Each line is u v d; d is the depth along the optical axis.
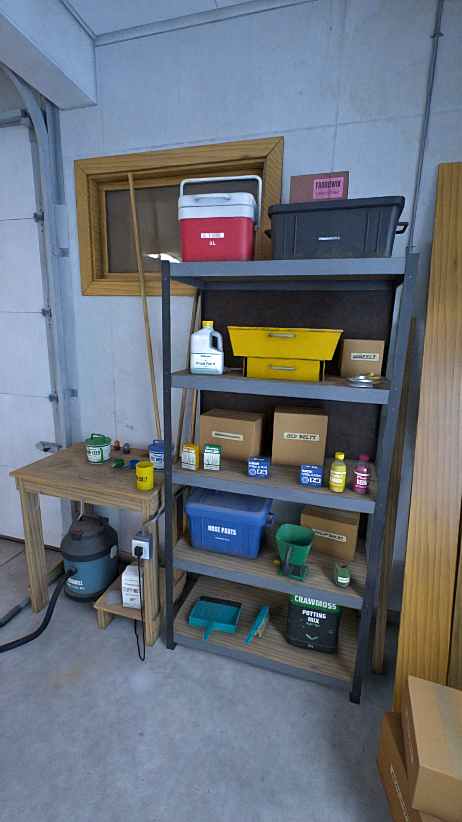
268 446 1.953
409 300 1.210
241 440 1.745
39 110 1.889
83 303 2.161
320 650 1.711
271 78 1.650
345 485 1.526
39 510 1.965
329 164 1.655
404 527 1.896
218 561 1.693
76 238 2.087
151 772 1.318
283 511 2.072
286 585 1.566
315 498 1.448
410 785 1.080
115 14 1.690
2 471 2.560
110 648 1.820
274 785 1.291
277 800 1.250
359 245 1.265
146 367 2.130
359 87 1.564
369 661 1.790
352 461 1.814
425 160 1.551
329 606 1.652
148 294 2.012
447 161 1.530
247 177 1.434
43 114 1.967
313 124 1.640
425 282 1.643
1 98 2.041
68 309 2.199
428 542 1.464
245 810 1.222
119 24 1.745
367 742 1.436
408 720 1.179
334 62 1.571
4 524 2.663
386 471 1.346
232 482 1.537
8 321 2.275
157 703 1.560
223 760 1.361
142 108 1.836
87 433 2.348
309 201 1.402
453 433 1.460
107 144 1.924
